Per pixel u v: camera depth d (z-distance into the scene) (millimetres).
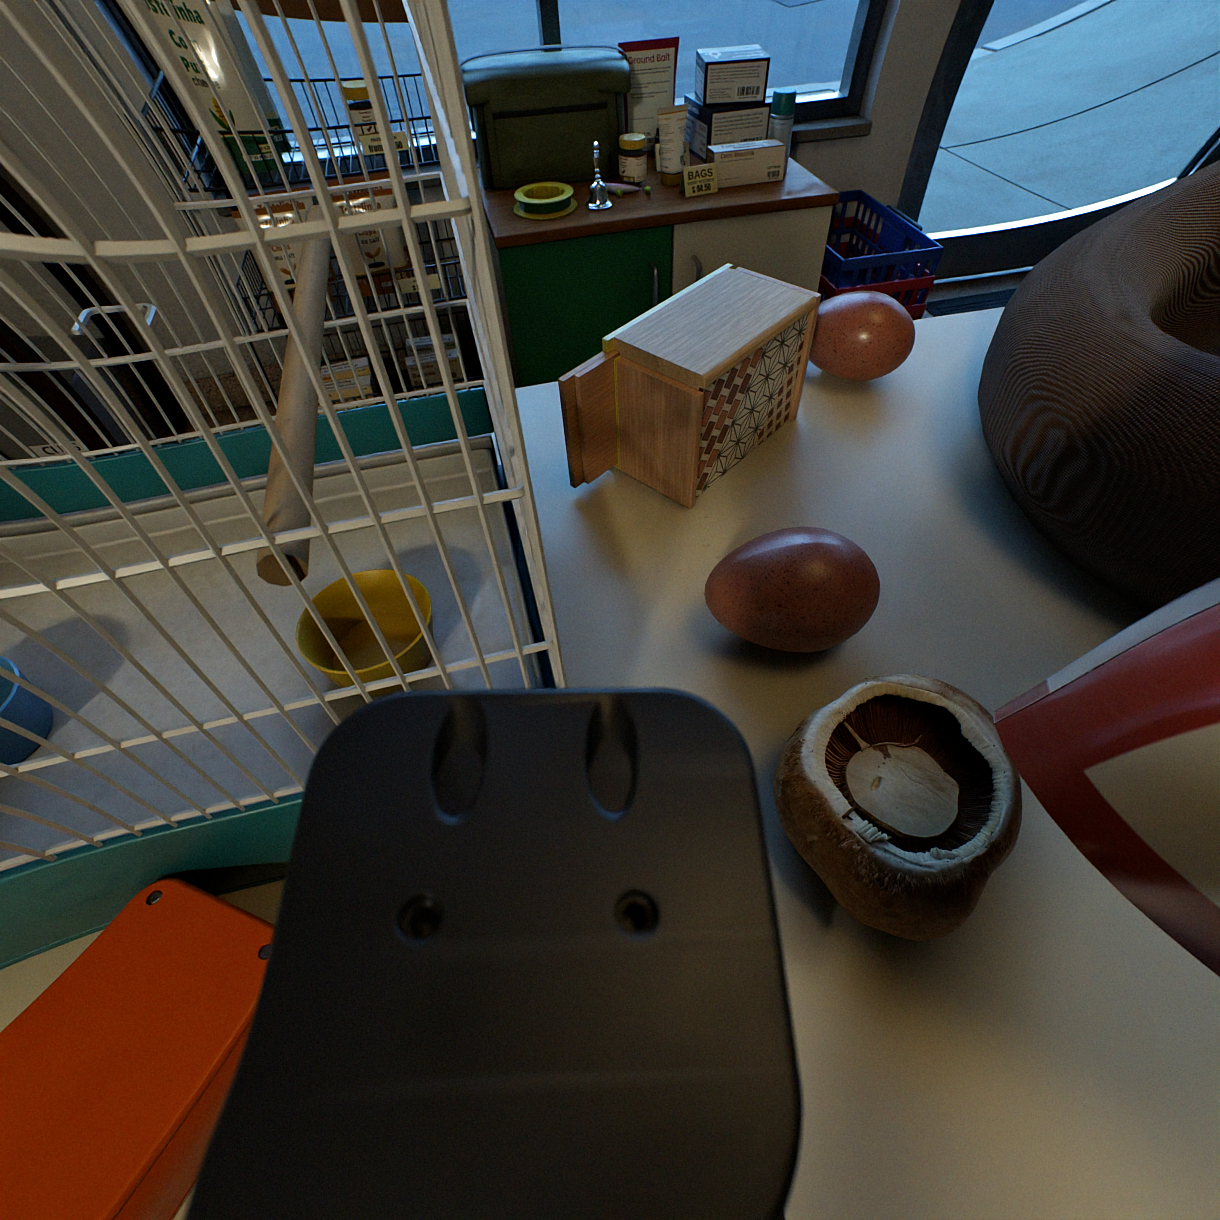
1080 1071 216
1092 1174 205
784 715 301
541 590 208
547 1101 53
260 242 99
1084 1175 205
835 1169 201
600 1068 54
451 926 60
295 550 150
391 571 316
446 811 68
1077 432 307
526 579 355
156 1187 194
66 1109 197
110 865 219
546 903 62
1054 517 334
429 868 63
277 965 58
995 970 232
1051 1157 205
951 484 399
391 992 57
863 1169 201
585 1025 56
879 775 247
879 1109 209
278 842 237
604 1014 57
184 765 286
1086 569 346
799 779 237
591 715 73
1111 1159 207
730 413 376
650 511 393
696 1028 56
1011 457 353
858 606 286
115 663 322
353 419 368
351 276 106
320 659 302
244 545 141
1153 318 397
